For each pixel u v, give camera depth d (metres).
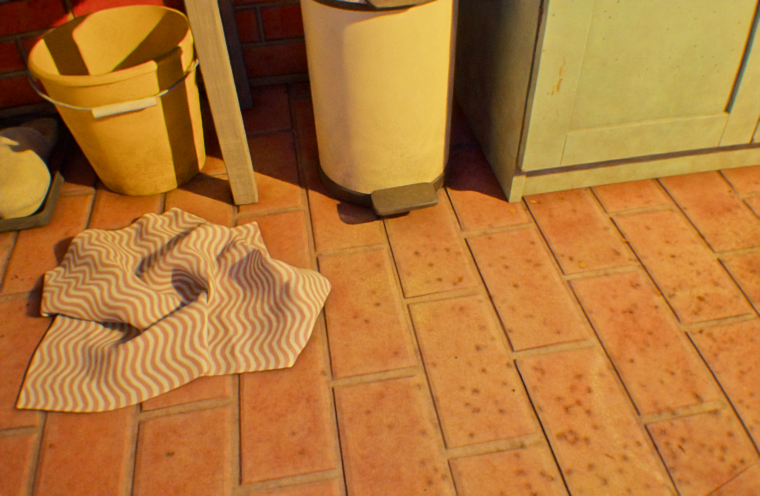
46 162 1.011
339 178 0.919
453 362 0.724
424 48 0.768
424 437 0.657
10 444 0.664
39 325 0.786
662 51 0.773
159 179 0.950
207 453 0.653
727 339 0.732
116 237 0.886
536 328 0.755
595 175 0.931
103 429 0.678
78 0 1.037
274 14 1.111
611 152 0.864
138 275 0.837
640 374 0.703
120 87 0.814
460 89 1.106
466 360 0.726
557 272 0.824
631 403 0.679
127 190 0.959
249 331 0.766
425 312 0.780
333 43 0.766
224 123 0.844
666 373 0.703
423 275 0.825
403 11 0.724
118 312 0.753
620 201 0.921
